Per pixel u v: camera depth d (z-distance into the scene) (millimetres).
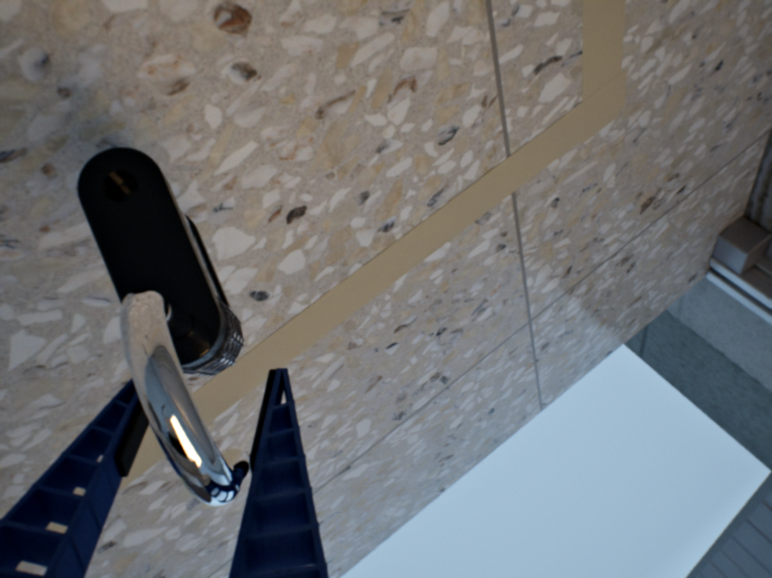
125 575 426
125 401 170
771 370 1003
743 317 977
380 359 442
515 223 434
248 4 234
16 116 212
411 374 482
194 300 164
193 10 224
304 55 260
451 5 287
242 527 134
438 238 392
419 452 584
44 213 238
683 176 542
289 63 258
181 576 471
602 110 409
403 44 285
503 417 653
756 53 481
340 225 335
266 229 307
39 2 196
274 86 261
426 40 292
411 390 498
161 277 163
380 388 468
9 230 235
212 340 163
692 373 1225
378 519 629
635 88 416
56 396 296
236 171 276
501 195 403
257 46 246
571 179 440
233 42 239
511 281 482
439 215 378
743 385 1100
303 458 151
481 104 340
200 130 254
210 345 163
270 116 269
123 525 390
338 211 328
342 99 285
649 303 694
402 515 661
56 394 295
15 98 208
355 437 493
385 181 334
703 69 451
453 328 475
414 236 377
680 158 517
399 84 299
